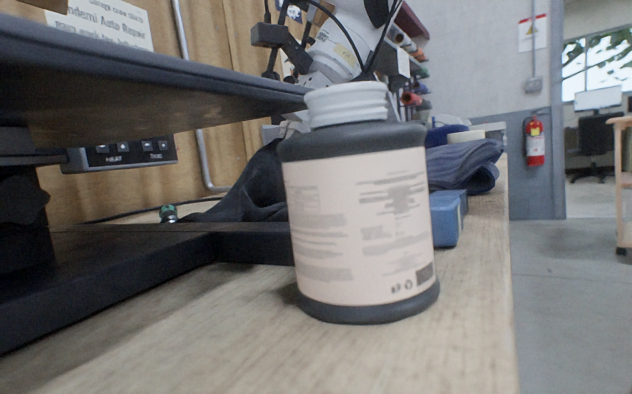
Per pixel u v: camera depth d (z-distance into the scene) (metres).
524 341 1.458
